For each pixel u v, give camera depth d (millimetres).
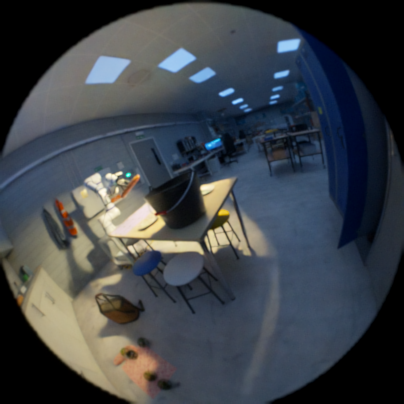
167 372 490
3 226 600
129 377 425
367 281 401
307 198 1603
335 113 611
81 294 1597
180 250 1853
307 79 744
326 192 1479
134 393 281
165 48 1172
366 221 585
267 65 2346
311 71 574
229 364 485
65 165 1785
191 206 685
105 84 1384
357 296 393
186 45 1233
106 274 1956
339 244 719
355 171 478
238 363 474
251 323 708
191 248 1799
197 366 521
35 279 688
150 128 3760
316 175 1986
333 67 230
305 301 645
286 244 1183
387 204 278
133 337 822
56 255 1489
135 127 3165
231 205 2415
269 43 1262
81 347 518
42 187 1383
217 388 336
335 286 581
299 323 538
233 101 5973
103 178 2393
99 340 773
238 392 276
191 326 844
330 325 389
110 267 2129
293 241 1166
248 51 1639
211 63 2027
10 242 682
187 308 1017
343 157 760
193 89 3259
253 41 1251
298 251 1040
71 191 1905
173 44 1126
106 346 711
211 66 2166
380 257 313
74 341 516
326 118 814
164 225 862
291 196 1832
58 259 1506
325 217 1163
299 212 1464
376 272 321
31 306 338
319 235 1038
